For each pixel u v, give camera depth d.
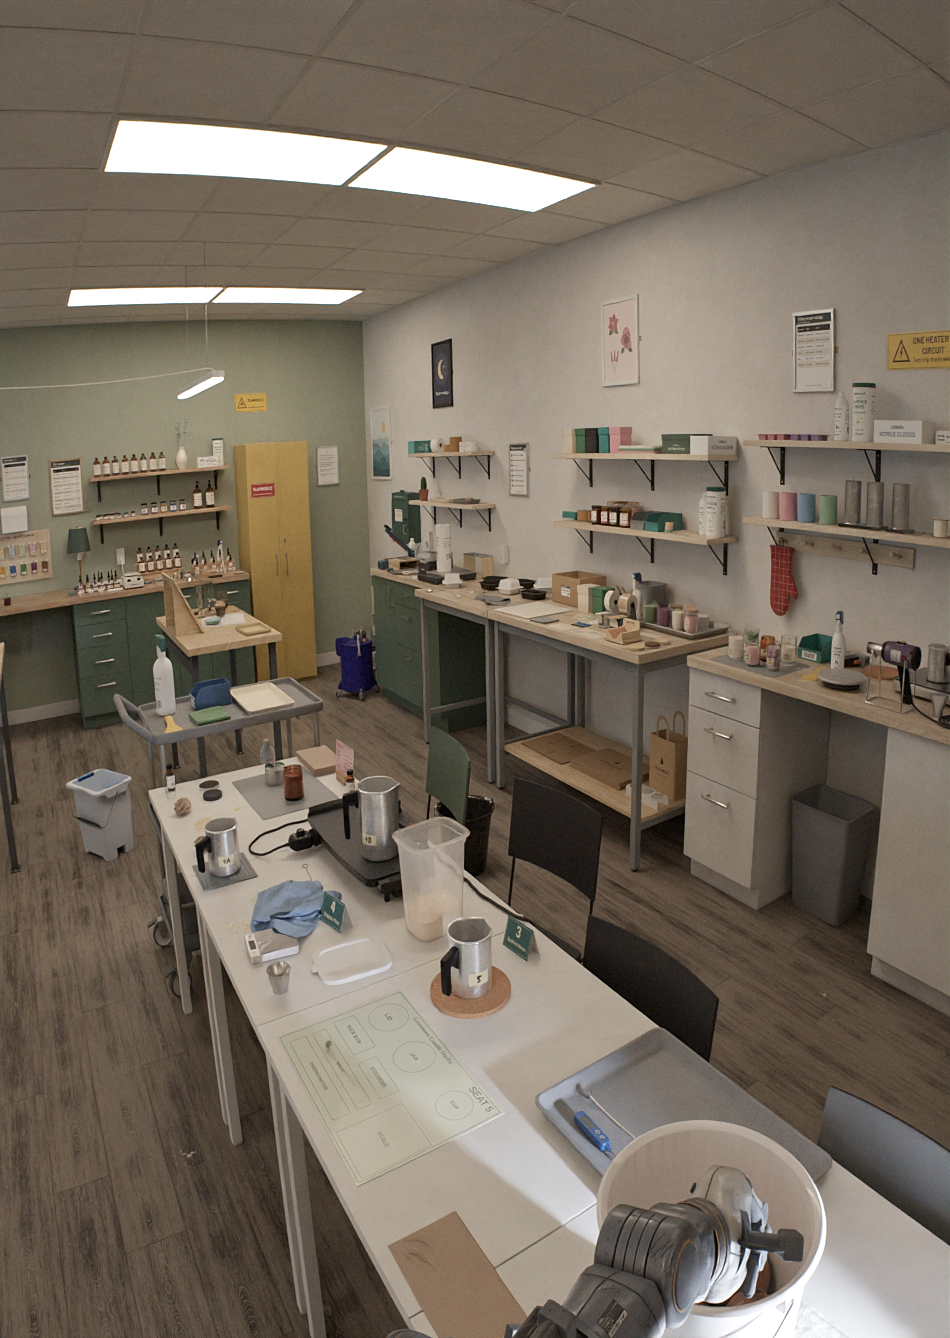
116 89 2.486
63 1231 2.070
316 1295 1.785
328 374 7.929
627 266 4.675
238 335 7.386
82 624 6.359
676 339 4.408
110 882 4.081
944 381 3.061
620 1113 1.421
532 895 3.915
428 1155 1.352
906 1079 2.517
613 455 4.617
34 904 3.840
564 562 5.558
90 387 6.721
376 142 3.246
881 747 3.538
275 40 2.325
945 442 2.979
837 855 3.395
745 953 3.337
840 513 3.612
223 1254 2.054
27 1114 2.495
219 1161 2.376
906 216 3.096
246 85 2.618
